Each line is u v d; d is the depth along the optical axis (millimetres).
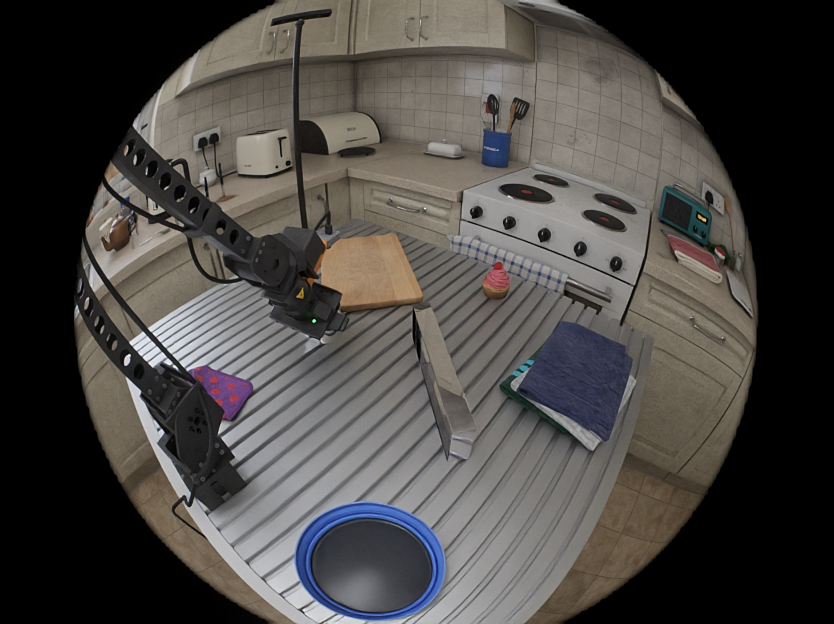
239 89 1222
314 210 1326
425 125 1663
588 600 677
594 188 1275
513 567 335
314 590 292
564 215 955
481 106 1284
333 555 346
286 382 584
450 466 469
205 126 1191
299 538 335
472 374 614
